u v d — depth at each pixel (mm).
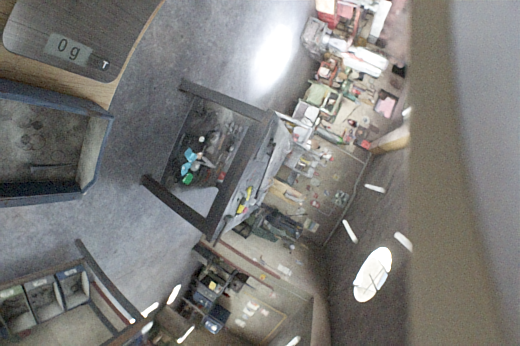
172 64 1219
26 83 109
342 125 5271
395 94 4788
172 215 2230
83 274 930
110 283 926
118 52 192
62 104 128
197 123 1544
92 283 1270
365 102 5016
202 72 1542
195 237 3223
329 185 5385
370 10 3564
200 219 1359
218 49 1543
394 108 4885
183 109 1584
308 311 2624
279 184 2258
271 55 2451
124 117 1090
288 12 2158
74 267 868
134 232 1680
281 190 2243
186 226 2714
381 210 3021
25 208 605
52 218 803
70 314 861
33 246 680
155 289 2620
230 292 4394
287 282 3007
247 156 1226
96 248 1254
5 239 479
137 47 903
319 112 4390
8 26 53
